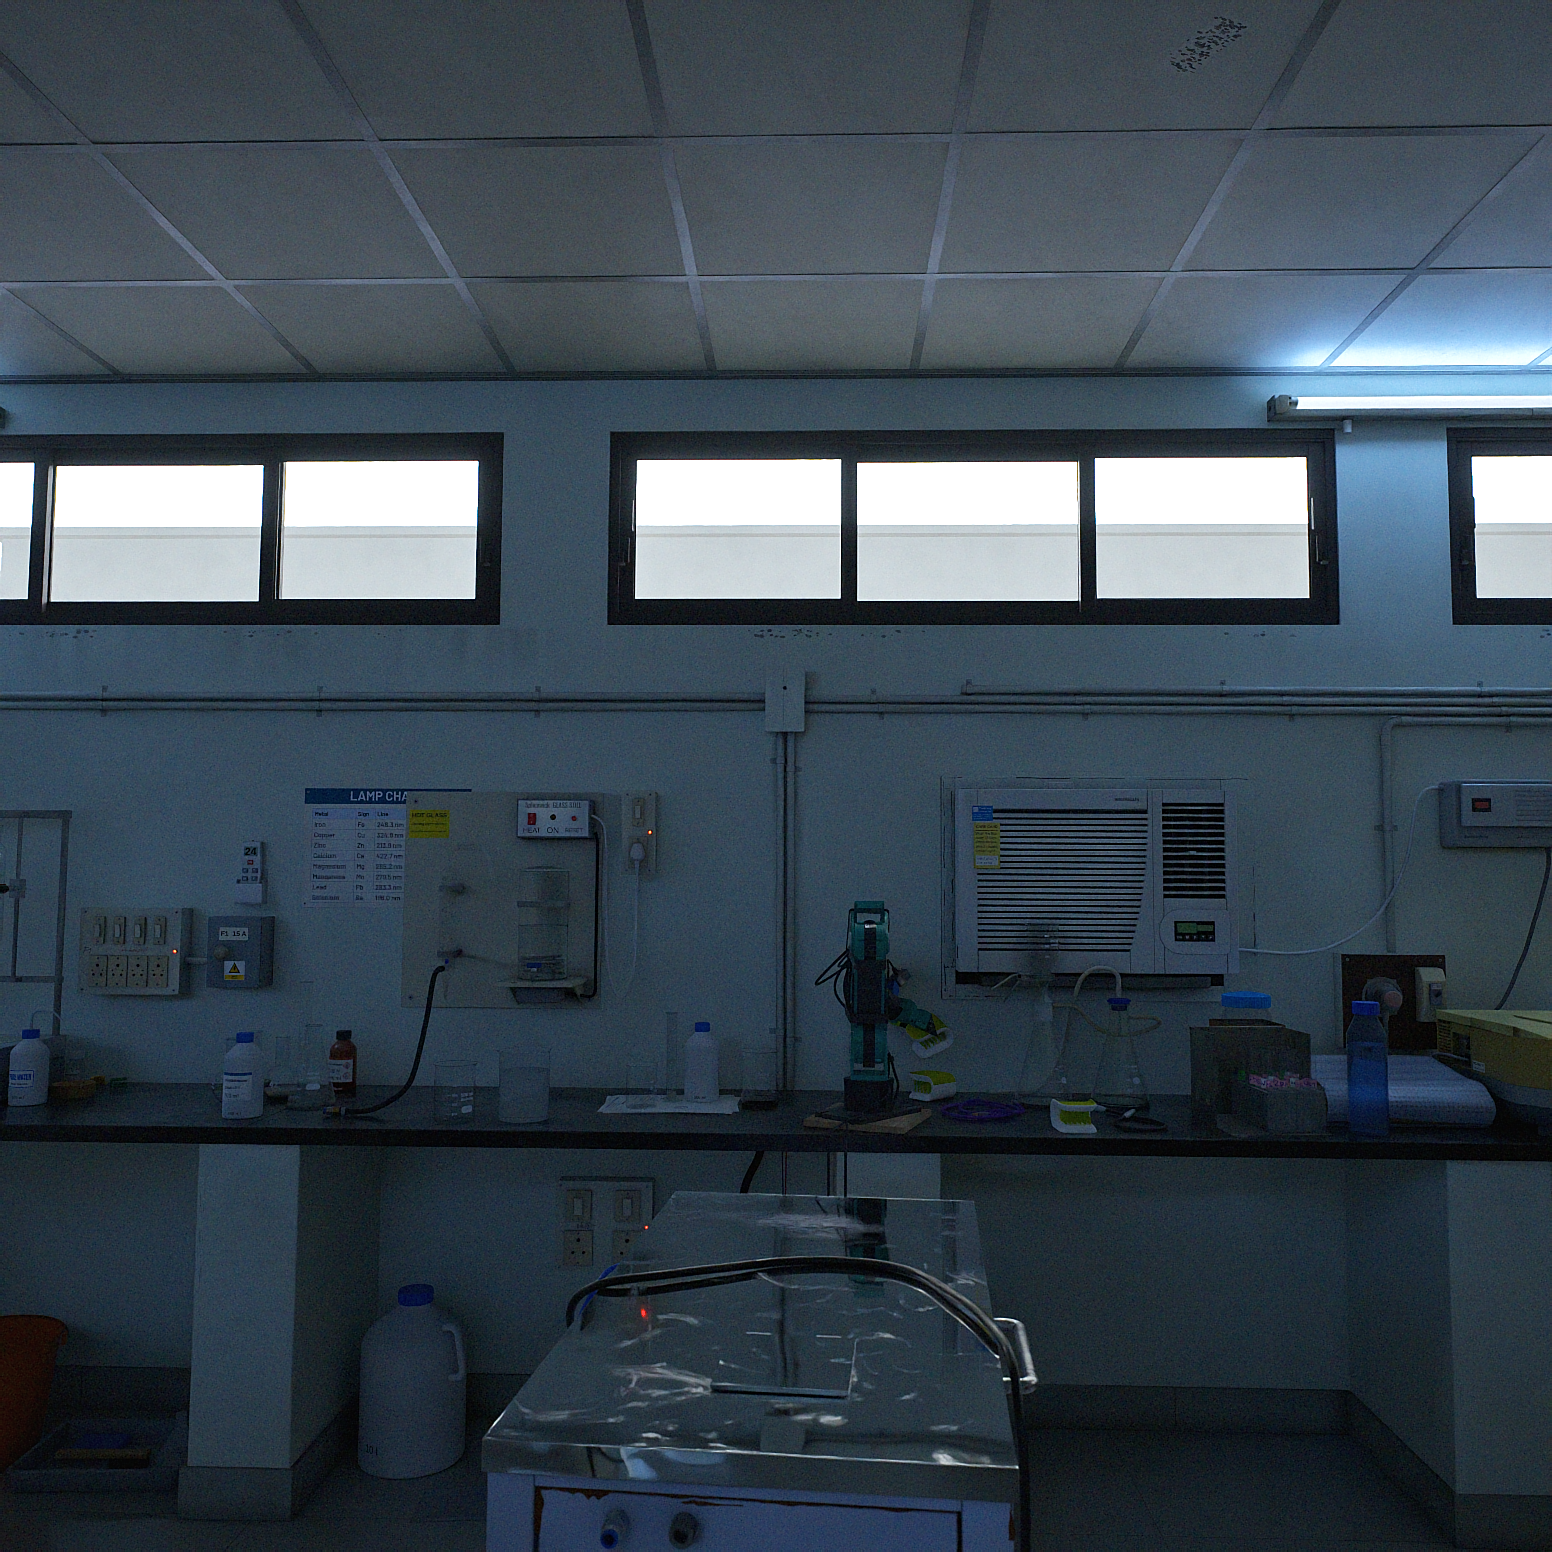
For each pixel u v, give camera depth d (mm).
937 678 3142
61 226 2476
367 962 3137
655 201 2372
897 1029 3084
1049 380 3187
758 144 2185
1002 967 2968
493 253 2574
